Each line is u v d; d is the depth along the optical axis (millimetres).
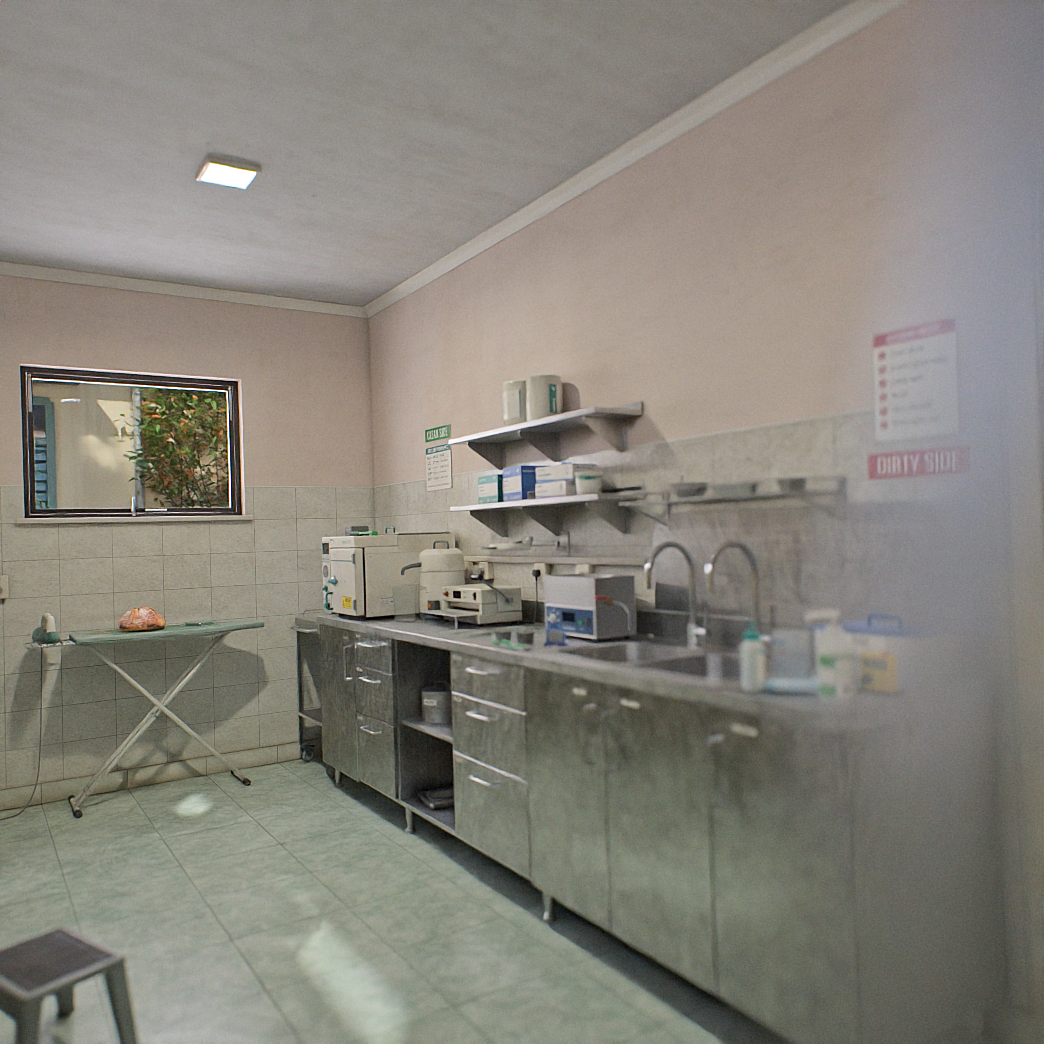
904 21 2393
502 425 4202
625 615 3243
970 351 126
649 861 2416
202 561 4981
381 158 3366
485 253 4305
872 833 118
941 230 139
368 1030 2346
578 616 3253
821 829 1926
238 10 2420
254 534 5141
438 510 4789
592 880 2641
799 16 2528
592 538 3612
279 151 3285
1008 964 110
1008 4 137
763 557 2832
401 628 3870
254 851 3714
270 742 5161
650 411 3293
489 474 4314
